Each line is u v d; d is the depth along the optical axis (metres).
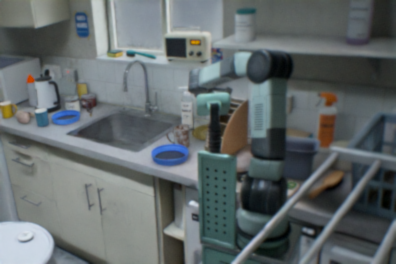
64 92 3.318
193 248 2.193
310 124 2.138
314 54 2.015
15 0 2.835
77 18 2.950
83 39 2.988
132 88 2.837
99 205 2.502
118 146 2.370
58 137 2.601
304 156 1.787
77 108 2.926
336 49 1.730
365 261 1.573
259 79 1.283
